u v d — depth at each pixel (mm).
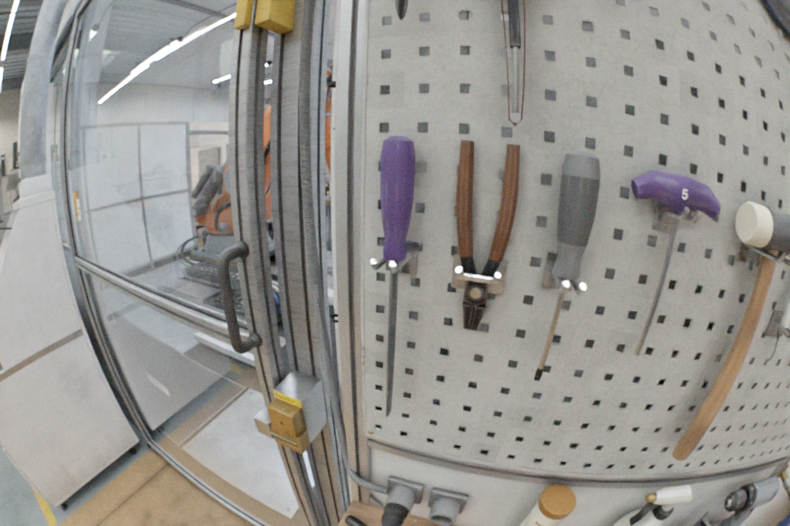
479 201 267
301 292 500
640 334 241
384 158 250
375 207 305
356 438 471
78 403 917
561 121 218
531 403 309
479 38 217
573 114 211
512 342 296
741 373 189
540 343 285
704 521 220
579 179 195
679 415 238
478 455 360
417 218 293
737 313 184
